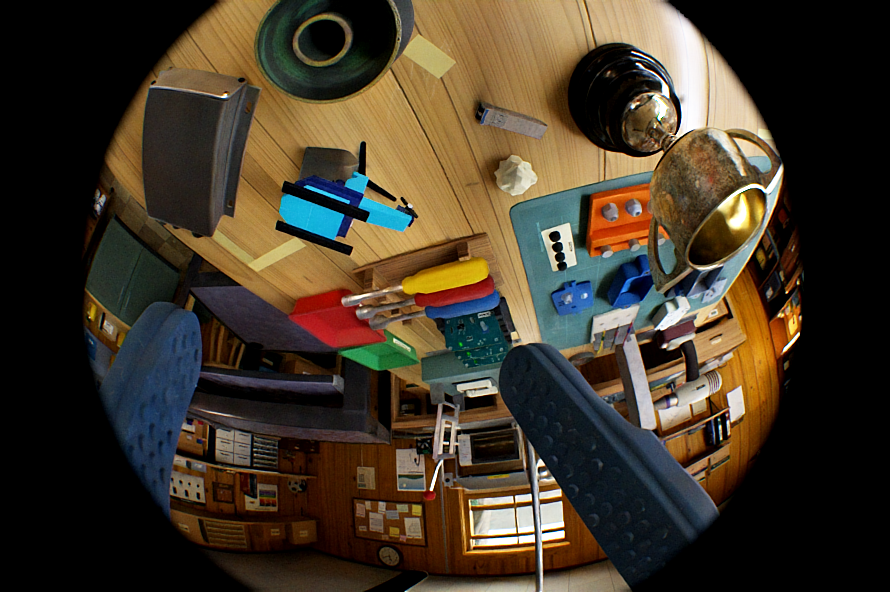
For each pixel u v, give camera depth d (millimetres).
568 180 268
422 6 134
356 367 662
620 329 573
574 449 50
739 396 1485
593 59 155
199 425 1739
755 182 75
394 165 248
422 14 140
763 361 1471
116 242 1069
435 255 345
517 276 407
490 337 439
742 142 186
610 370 2199
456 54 167
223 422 797
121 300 1092
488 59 171
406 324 425
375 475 2455
